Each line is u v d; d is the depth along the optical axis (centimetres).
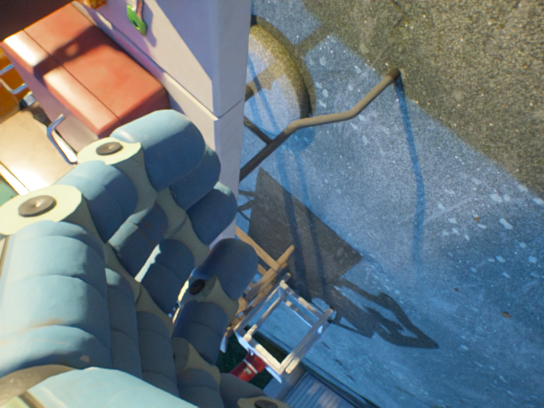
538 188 115.0
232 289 11.6
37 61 43.0
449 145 126.2
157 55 40.0
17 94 62.7
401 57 116.5
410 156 141.5
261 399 10.7
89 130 42.4
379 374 362.1
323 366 522.9
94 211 6.3
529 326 161.5
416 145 135.9
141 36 39.6
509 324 170.0
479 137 116.7
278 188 238.3
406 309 229.5
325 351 453.8
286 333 549.6
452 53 105.1
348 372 443.7
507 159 115.4
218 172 10.3
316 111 161.2
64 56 43.6
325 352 457.1
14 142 87.4
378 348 313.3
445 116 119.8
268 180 240.5
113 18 41.3
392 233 184.2
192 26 31.8
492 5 91.1
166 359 8.2
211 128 43.0
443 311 201.6
